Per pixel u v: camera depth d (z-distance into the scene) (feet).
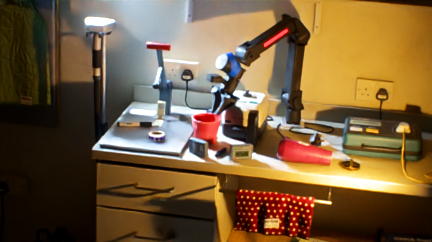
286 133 13.174
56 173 14.793
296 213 11.890
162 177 12.381
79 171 14.711
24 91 14.098
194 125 12.607
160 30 13.785
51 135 14.610
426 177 11.966
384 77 13.404
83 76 14.218
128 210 12.643
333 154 12.538
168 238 12.636
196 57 13.811
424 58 13.222
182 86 13.985
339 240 13.881
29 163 14.824
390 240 12.824
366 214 14.078
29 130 14.651
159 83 13.306
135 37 13.886
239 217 12.036
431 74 13.272
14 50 13.944
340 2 12.385
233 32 13.599
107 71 14.125
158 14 13.717
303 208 11.844
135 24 13.825
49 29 13.918
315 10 13.239
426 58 13.217
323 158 12.078
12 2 13.702
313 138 12.704
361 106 13.592
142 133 12.787
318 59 13.496
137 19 13.797
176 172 12.329
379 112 13.496
